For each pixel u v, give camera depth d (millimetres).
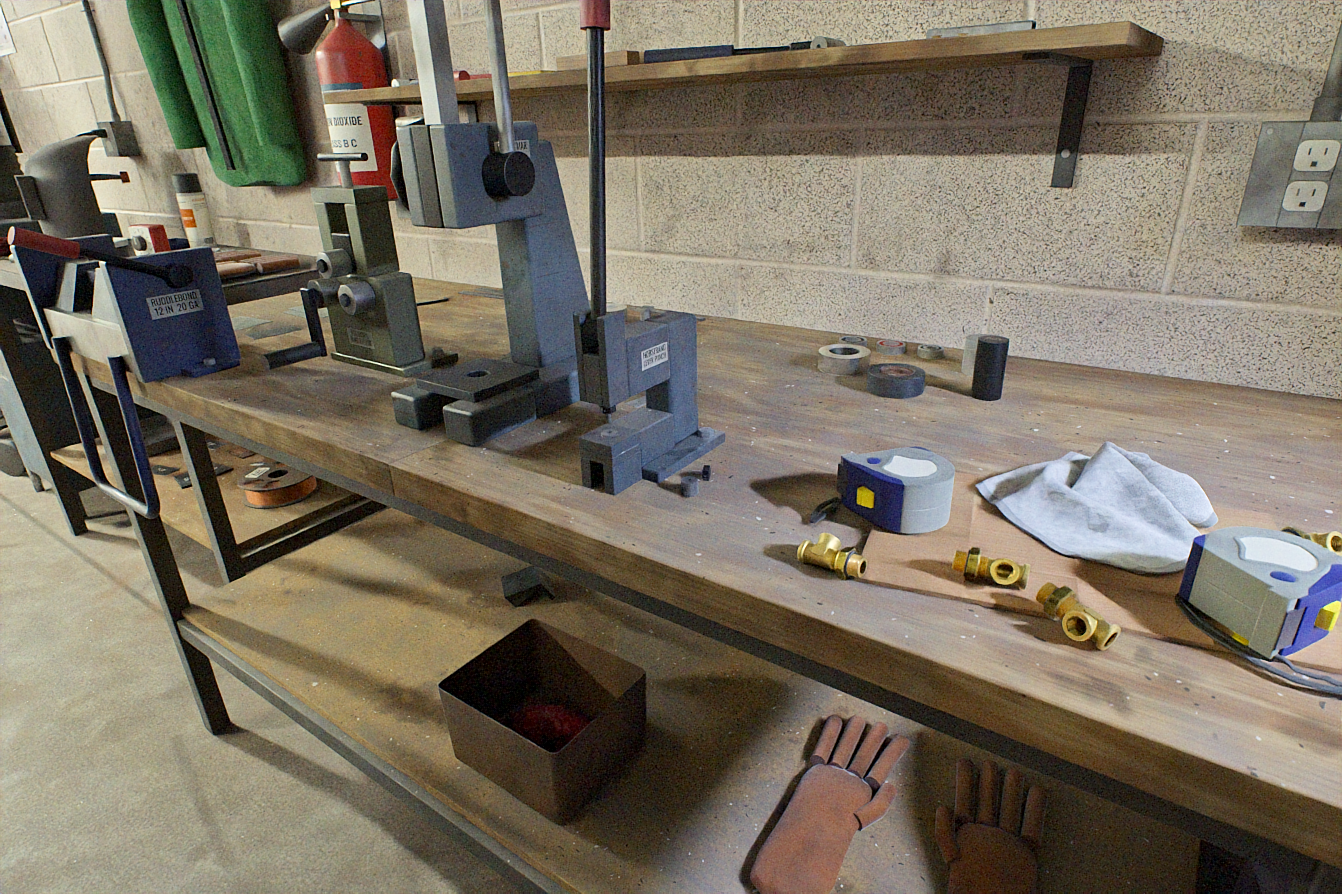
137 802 1508
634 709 1110
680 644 1390
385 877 1336
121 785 1549
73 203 2148
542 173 868
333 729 1252
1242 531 510
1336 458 720
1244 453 737
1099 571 554
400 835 1414
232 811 1478
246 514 1971
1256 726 418
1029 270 1014
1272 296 873
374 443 842
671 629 1432
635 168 1330
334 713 1260
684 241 1321
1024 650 483
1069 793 1059
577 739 1006
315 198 1037
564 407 926
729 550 607
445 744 1187
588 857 996
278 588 1612
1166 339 950
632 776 1116
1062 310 1008
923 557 580
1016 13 924
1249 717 424
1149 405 862
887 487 599
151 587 2226
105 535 2530
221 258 1861
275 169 1855
